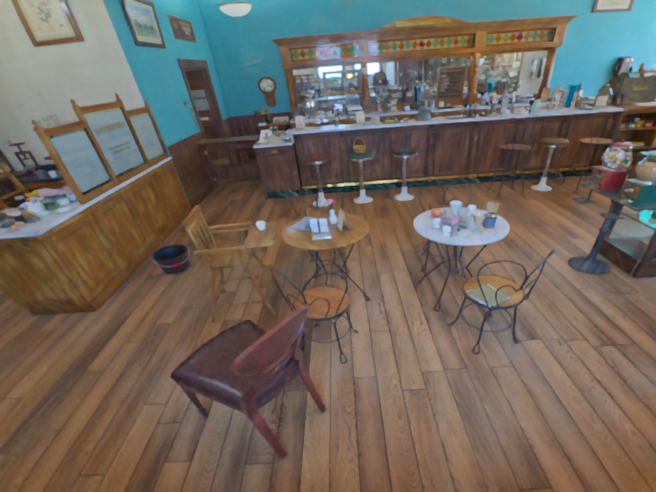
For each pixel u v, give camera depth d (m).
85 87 3.858
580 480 1.457
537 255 3.110
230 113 6.867
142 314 2.758
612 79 4.590
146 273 3.347
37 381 2.193
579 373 1.947
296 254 3.466
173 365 2.238
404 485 1.498
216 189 5.656
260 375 1.308
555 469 1.506
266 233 2.392
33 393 2.107
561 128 4.530
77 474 1.637
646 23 6.001
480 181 4.980
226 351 1.676
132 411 1.942
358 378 2.040
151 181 3.872
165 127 4.299
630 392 1.813
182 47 4.994
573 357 2.052
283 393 1.983
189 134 4.976
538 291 2.644
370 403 1.881
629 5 5.823
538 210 3.982
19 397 2.085
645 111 4.343
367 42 5.988
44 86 3.841
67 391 2.104
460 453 1.603
